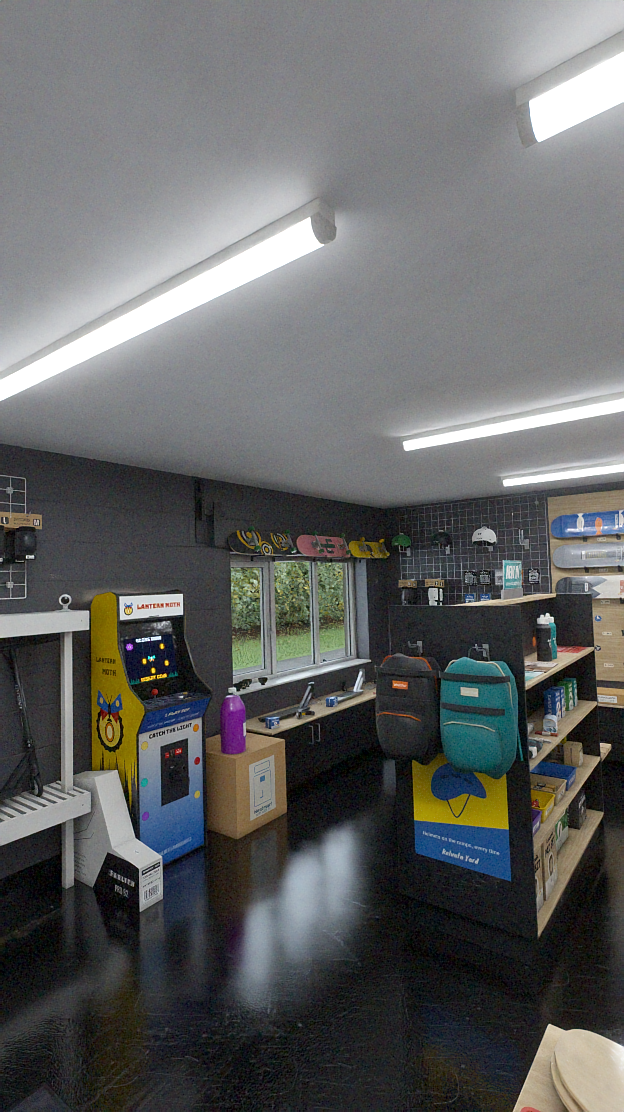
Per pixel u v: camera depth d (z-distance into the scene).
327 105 0.908
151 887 2.689
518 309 1.625
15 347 1.778
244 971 2.207
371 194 1.121
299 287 1.467
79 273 1.371
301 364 1.988
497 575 5.179
